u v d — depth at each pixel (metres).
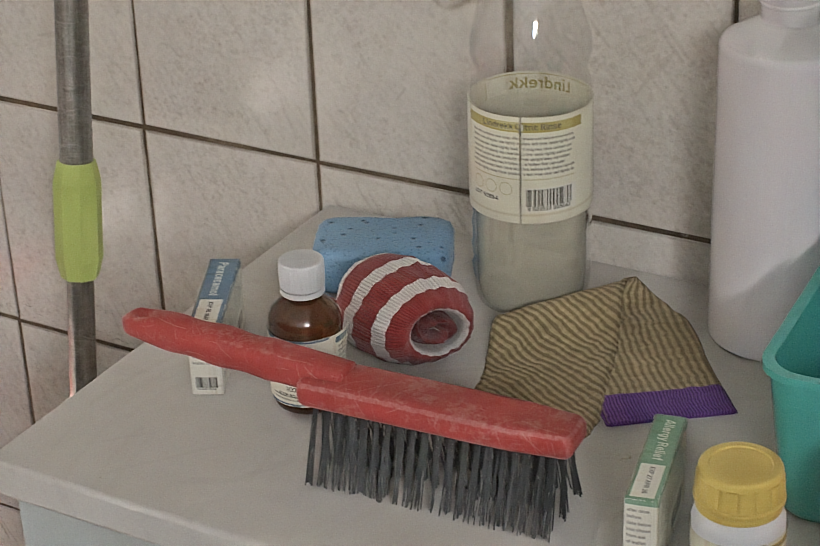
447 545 1.024
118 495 1.077
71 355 1.440
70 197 1.387
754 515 0.913
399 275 1.185
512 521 1.034
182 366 1.204
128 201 1.516
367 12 1.327
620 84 1.252
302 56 1.370
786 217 1.133
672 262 1.289
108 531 1.107
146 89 1.458
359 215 1.390
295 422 1.140
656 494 0.967
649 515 0.967
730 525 0.917
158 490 1.080
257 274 1.313
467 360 1.199
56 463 1.109
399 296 1.170
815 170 1.121
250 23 1.381
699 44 1.211
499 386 1.157
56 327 1.620
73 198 1.387
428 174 1.359
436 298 1.172
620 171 1.280
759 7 1.180
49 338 1.630
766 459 0.928
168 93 1.448
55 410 1.161
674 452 1.002
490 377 1.169
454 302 1.177
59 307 1.608
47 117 1.521
